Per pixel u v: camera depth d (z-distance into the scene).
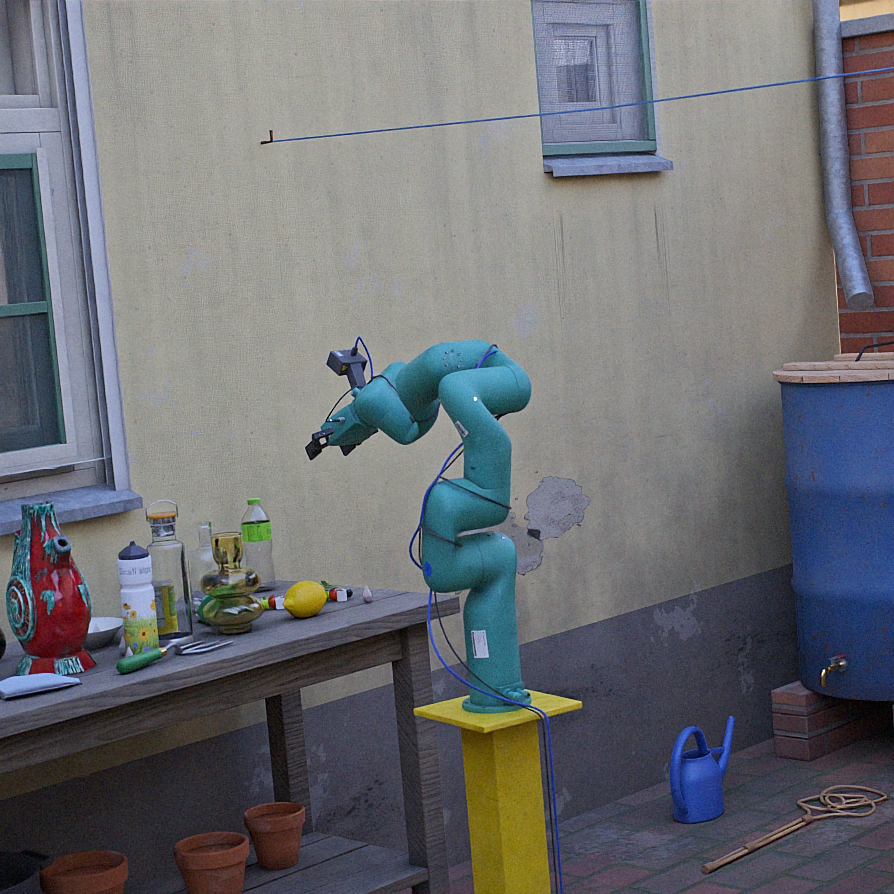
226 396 4.457
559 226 5.248
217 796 4.453
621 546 5.445
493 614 3.542
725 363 5.769
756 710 5.898
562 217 5.256
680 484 5.626
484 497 3.488
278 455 4.568
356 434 3.995
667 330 5.576
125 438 4.268
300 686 3.906
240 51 4.474
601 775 5.396
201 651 3.736
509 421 5.119
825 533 5.508
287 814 4.294
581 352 5.317
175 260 4.352
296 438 4.606
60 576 3.613
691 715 5.675
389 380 3.846
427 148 4.897
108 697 3.498
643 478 5.509
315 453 4.037
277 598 4.145
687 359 5.642
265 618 4.052
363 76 4.742
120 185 4.245
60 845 4.157
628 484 5.463
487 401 3.513
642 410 5.502
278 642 3.791
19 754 3.449
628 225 5.449
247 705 4.511
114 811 4.254
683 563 5.641
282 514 4.579
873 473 5.404
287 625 3.956
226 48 4.445
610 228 5.395
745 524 5.848
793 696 5.668
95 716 3.562
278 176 4.558
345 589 4.317
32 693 3.490
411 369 3.652
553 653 5.251
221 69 4.436
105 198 4.218
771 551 5.942
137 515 4.287
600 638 5.386
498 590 3.546
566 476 5.279
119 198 4.244
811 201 6.067
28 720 3.382
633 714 5.490
